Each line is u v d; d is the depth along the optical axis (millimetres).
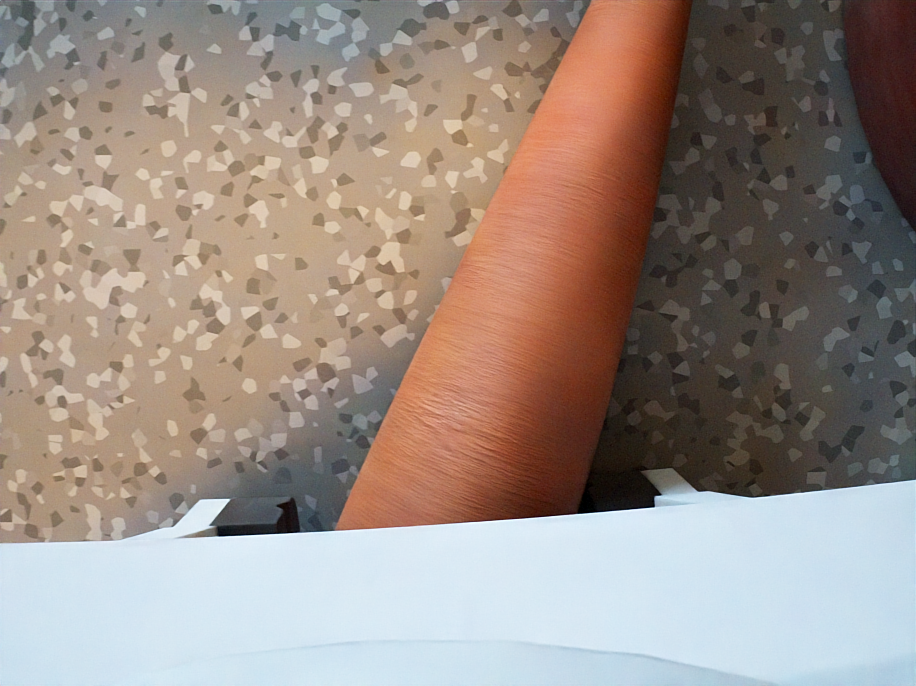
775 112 132
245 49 134
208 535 115
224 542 80
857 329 134
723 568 65
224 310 139
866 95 124
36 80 136
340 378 139
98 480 143
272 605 65
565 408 109
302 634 59
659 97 114
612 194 111
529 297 109
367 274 137
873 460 136
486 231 118
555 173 112
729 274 135
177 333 139
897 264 133
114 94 136
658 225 134
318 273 137
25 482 143
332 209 136
